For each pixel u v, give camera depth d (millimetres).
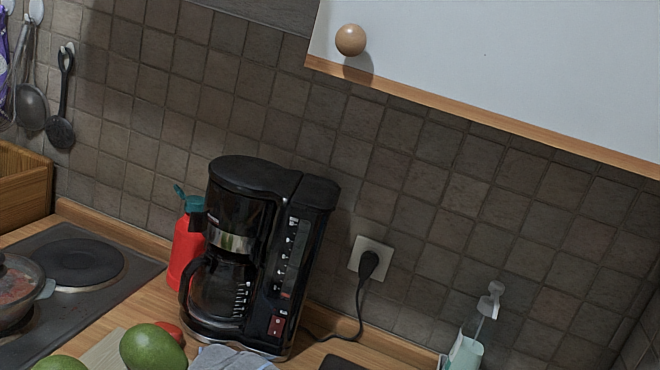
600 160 533
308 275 884
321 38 585
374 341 1056
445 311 1013
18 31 1129
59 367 709
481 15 530
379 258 1011
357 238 1015
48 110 1155
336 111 966
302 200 839
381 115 943
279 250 867
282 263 874
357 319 1075
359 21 567
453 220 958
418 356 1036
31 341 838
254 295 906
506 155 898
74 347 855
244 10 970
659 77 498
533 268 938
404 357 1046
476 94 552
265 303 905
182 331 914
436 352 1042
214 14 986
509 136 888
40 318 890
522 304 963
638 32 493
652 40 492
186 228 1013
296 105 986
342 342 1056
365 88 938
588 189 875
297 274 878
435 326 1029
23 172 1104
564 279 927
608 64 508
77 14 1073
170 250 1146
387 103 935
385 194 983
